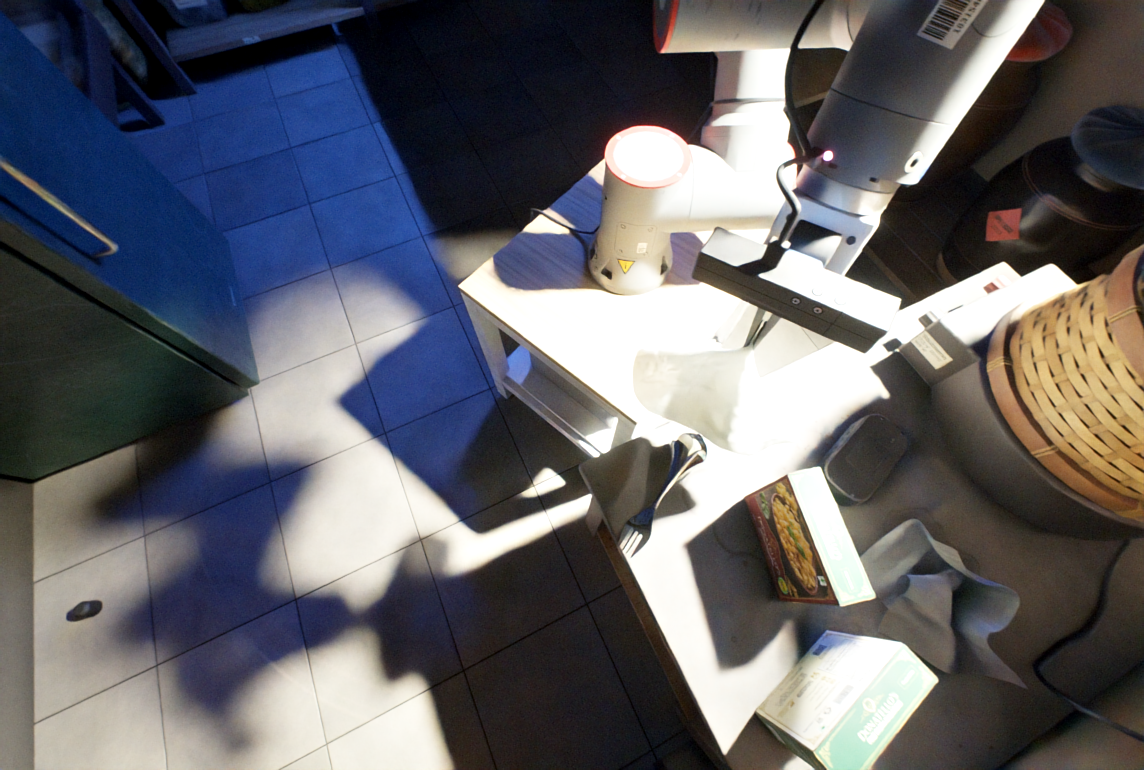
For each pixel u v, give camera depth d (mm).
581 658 962
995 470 540
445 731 911
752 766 472
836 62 1431
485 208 1474
